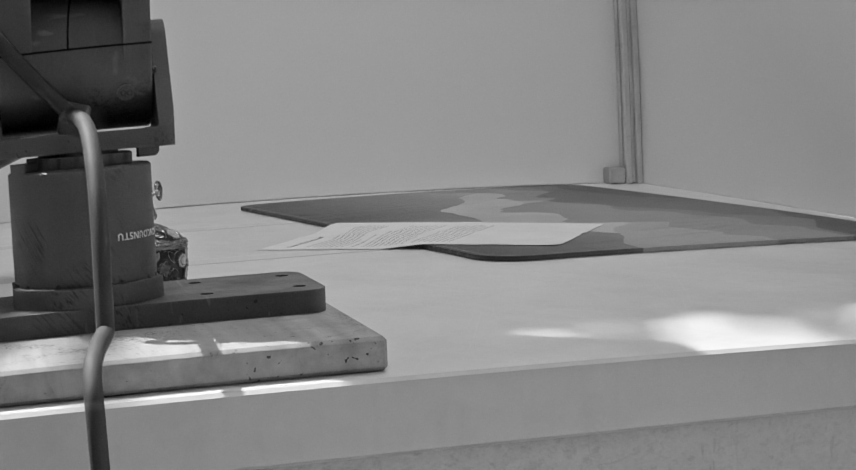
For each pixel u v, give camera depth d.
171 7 1.375
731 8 1.274
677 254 0.887
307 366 0.543
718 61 1.317
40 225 0.583
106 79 0.590
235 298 0.601
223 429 0.528
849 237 0.955
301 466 0.550
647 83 1.477
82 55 0.583
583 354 0.570
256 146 1.432
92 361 0.487
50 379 0.520
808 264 0.832
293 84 1.425
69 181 0.576
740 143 1.300
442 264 0.867
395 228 1.056
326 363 0.544
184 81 1.398
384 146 1.464
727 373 0.574
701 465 0.592
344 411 0.538
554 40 1.479
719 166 1.348
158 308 0.594
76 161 0.581
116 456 0.521
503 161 1.498
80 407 0.514
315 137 1.444
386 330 0.642
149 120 0.615
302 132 1.440
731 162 1.323
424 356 0.578
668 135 1.447
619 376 0.562
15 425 0.509
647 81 1.476
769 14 1.208
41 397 0.521
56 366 0.521
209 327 0.587
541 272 0.817
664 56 1.428
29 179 0.580
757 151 1.271
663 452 0.586
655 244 0.912
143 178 0.597
